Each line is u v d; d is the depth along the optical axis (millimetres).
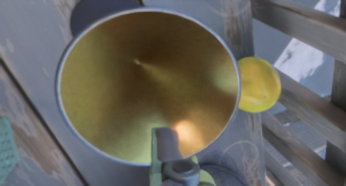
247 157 511
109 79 206
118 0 280
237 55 394
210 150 453
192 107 243
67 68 160
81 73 174
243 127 469
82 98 181
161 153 135
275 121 608
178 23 186
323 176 484
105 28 164
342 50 326
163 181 129
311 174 505
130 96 226
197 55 220
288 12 380
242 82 356
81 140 180
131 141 214
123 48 201
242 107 380
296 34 385
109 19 158
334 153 487
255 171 545
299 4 399
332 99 435
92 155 348
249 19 377
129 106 222
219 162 478
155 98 240
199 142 241
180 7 320
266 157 704
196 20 183
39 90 284
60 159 328
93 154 348
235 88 231
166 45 215
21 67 267
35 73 275
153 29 190
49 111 298
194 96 242
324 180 478
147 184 416
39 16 256
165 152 136
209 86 237
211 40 202
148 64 242
